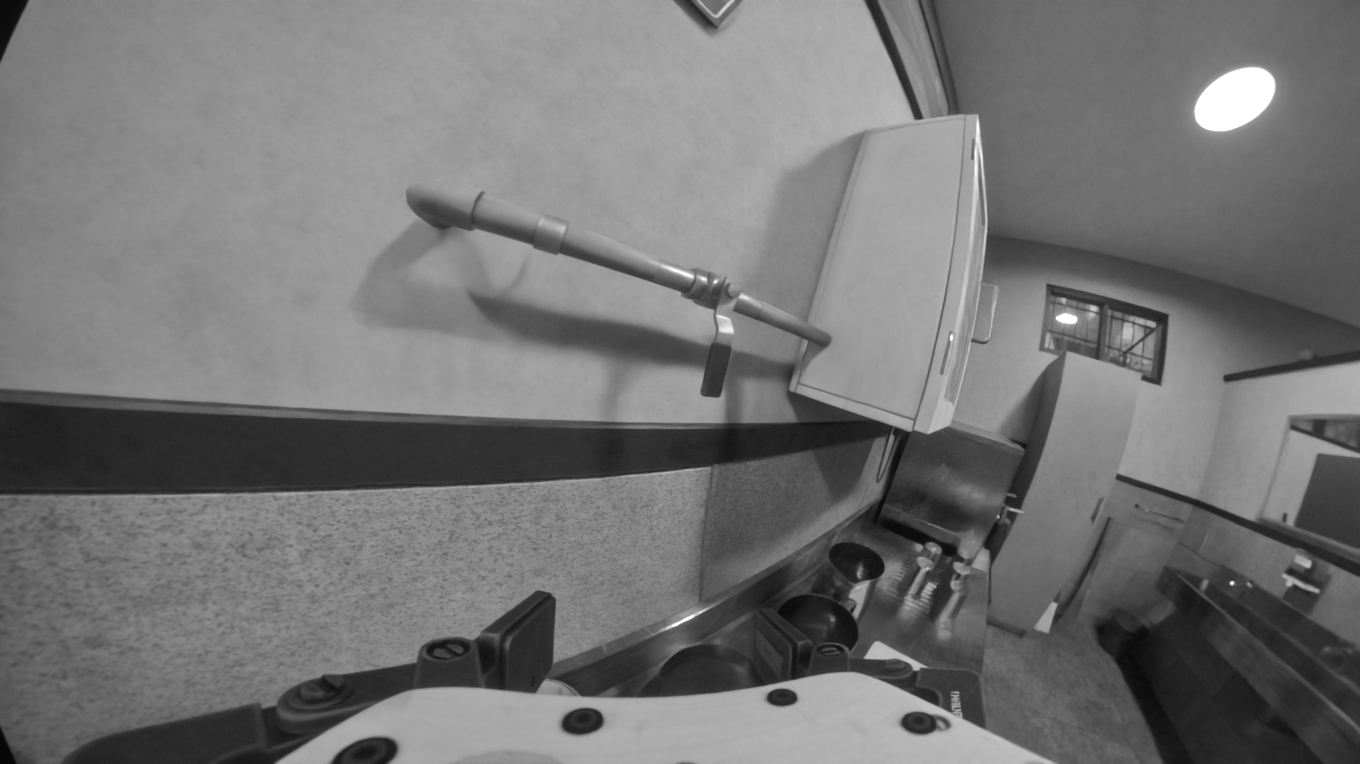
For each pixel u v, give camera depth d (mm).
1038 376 1600
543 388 139
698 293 180
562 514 157
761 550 428
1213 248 549
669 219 182
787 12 144
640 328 196
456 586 76
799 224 307
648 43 89
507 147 66
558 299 133
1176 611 557
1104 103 417
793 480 452
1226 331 661
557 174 99
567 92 75
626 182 140
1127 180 655
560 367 147
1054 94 512
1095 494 970
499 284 96
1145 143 438
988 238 1822
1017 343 1704
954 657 349
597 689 158
